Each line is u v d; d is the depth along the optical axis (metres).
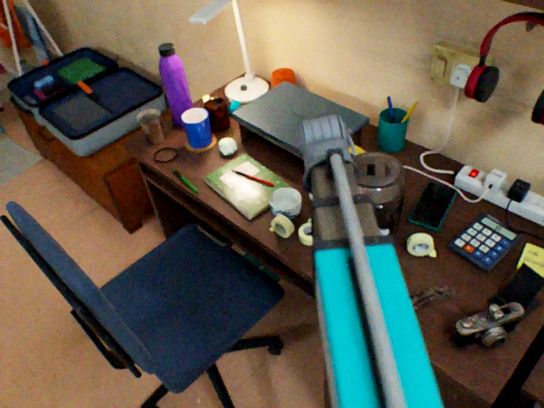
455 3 1.046
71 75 2.378
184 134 1.485
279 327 1.817
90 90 2.192
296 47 1.496
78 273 0.917
